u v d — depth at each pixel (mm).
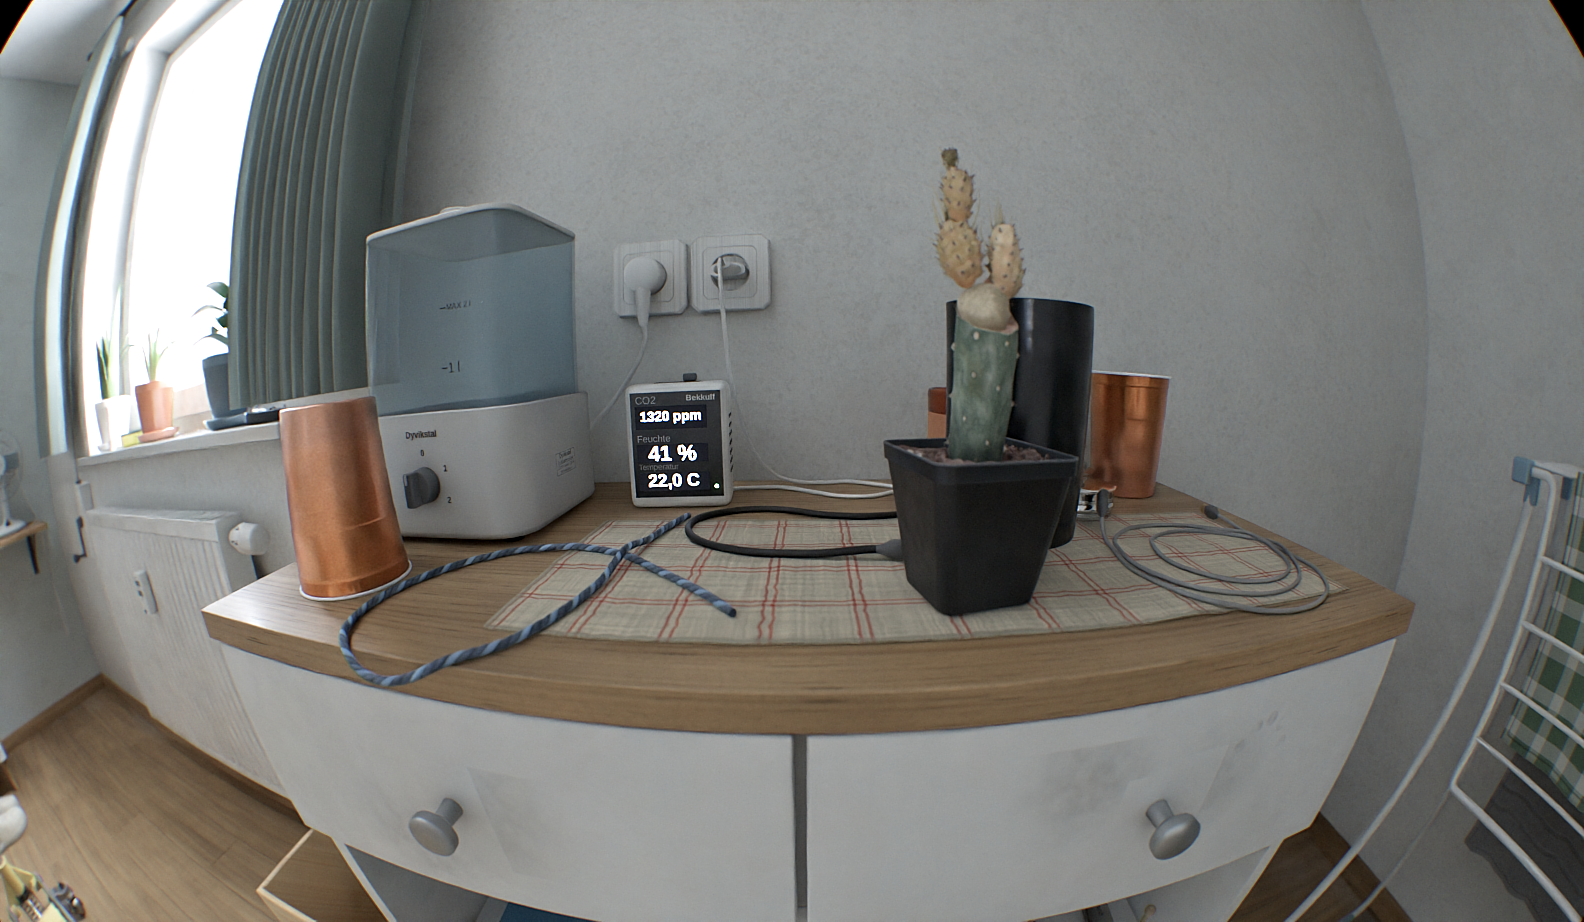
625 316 557
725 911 250
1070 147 503
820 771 222
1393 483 567
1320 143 456
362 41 354
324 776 250
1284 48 420
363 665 221
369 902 586
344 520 272
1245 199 496
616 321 568
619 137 520
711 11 479
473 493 370
